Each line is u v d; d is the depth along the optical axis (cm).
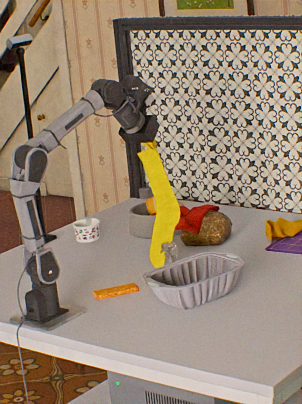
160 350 236.7
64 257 309.1
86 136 453.3
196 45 336.1
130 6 417.6
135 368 238.1
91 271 294.5
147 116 269.9
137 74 355.8
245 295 264.7
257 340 236.5
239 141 336.5
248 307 256.6
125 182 446.3
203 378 224.2
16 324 260.4
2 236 625.5
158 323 252.5
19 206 251.8
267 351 230.0
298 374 220.8
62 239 326.6
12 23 684.7
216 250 301.7
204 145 345.3
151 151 278.0
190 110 346.1
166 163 358.4
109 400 347.7
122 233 326.7
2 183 732.3
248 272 281.0
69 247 318.0
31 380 422.7
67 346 249.3
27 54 681.0
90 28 434.4
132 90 264.5
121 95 261.3
